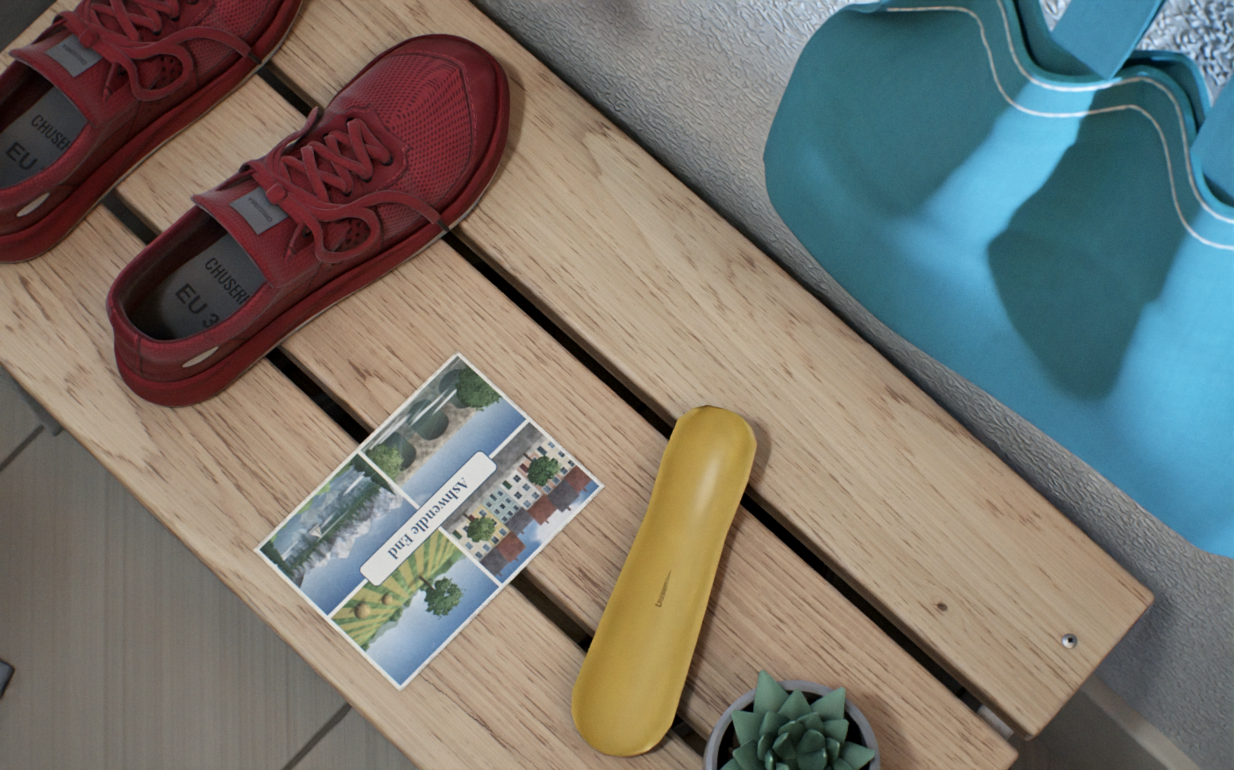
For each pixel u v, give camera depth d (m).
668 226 1.236
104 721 1.604
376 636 1.170
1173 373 0.809
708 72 1.158
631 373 1.213
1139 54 0.728
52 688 1.610
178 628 1.624
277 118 1.250
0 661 1.602
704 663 1.170
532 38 1.316
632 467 1.198
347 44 1.263
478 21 1.268
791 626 1.176
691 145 1.258
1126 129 0.759
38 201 1.181
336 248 1.173
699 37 1.131
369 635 1.170
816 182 0.920
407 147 1.194
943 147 0.804
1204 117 0.722
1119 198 0.785
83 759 1.596
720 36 1.111
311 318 1.213
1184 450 0.851
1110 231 0.797
